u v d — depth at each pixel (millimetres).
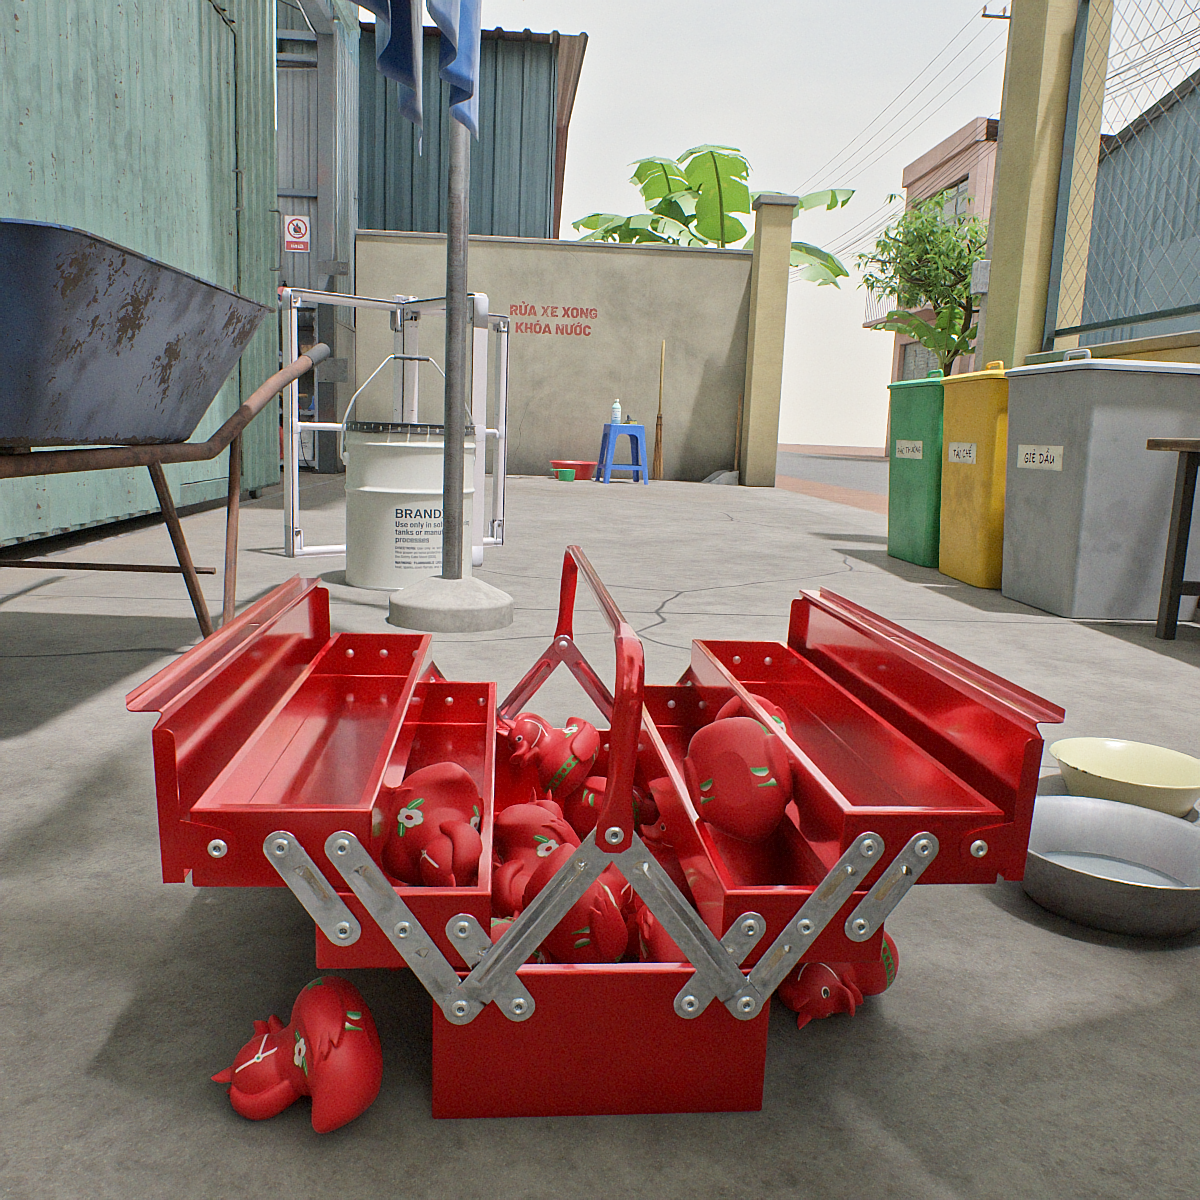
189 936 786
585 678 1053
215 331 1591
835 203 10213
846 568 3202
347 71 7578
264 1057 582
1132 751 1231
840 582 2883
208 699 634
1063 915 870
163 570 1730
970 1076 649
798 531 4404
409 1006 704
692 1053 596
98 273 1165
